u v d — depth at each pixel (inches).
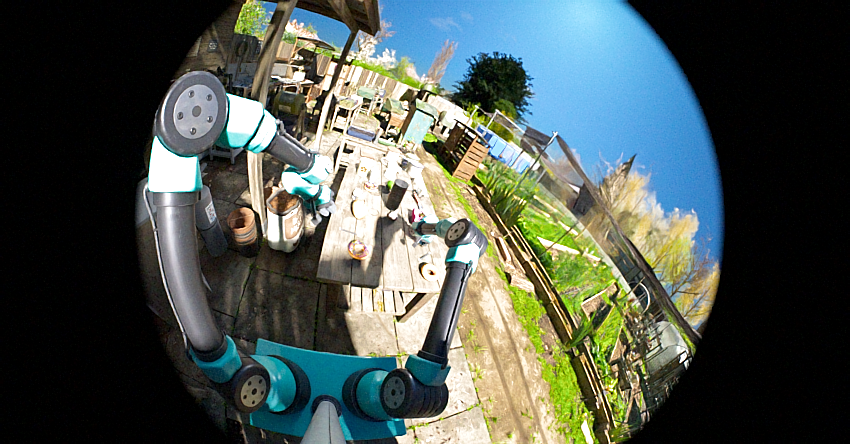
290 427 7.50
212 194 43.35
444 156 231.87
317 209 21.42
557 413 41.47
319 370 14.68
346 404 12.76
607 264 346.15
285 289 43.59
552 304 94.86
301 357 14.65
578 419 38.10
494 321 74.16
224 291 29.73
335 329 43.96
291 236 49.16
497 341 66.13
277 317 36.42
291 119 128.57
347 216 38.60
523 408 42.77
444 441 28.50
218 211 42.14
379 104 349.59
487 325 70.80
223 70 31.26
